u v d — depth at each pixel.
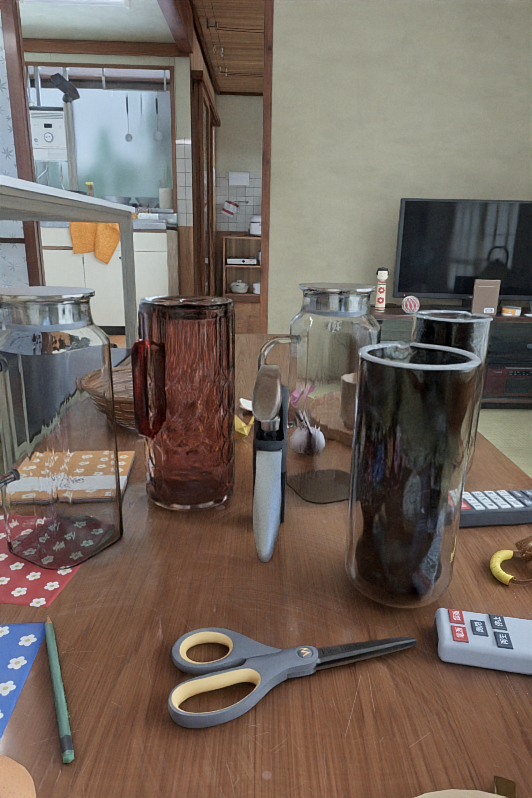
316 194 2.568
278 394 0.481
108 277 3.898
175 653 0.416
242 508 0.667
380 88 2.446
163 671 0.414
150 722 0.370
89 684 0.400
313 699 0.392
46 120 3.958
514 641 0.425
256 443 0.576
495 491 0.729
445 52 2.411
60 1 3.118
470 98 2.465
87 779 0.330
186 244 4.360
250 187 6.379
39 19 3.568
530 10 2.372
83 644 0.439
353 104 2.462
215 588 0.513
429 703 0.391
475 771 0.341
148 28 3.679
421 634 0.459
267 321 2.729
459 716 0.380
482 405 2.436
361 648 0.427
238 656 0.413
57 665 0.407
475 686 0.407
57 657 0.416
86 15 3.486
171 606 0.487
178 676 0.409
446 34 2.391
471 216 2.360
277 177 2.543
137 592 0.505
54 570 0.535
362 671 0.418
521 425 2.226
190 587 0.514
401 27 2.380
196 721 0.361
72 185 1.672
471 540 0.607
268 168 2.526
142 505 0.669
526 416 2.345
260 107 6.141
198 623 0.466
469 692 0.401
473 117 2.488
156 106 4.041
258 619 0.473
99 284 3.911
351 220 2.605
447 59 2.419
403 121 2.487
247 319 4.993
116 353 2.288
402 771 0.340
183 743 0.355
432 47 2.404
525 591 0.520
